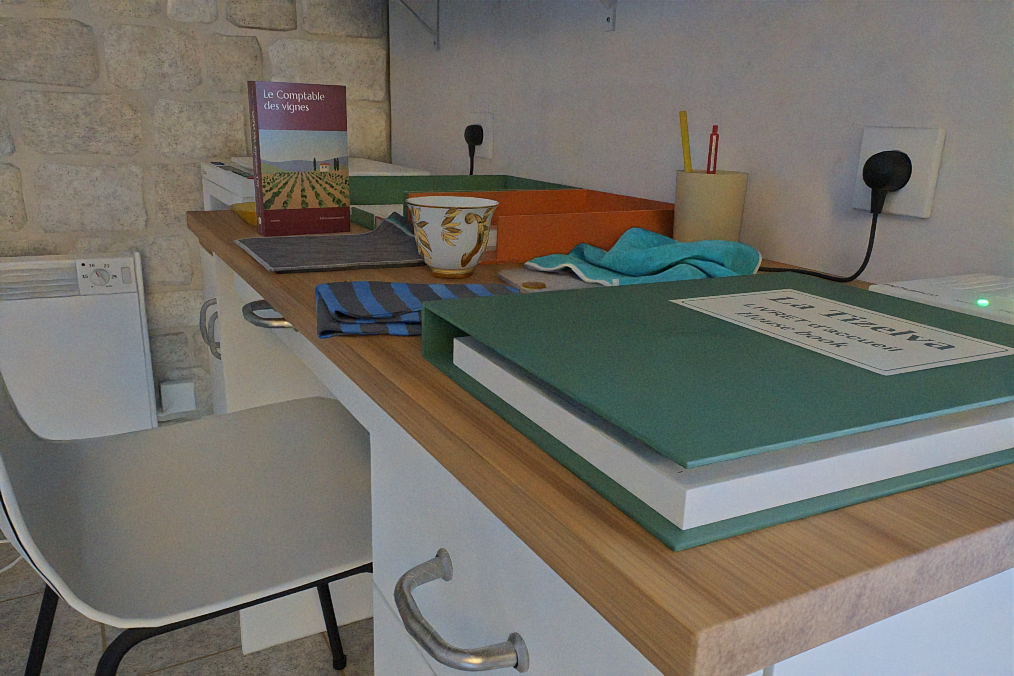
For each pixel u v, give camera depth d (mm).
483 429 405
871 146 800
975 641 364
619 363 395
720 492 311
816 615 280
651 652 272
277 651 1380
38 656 1042
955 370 402
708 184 854
